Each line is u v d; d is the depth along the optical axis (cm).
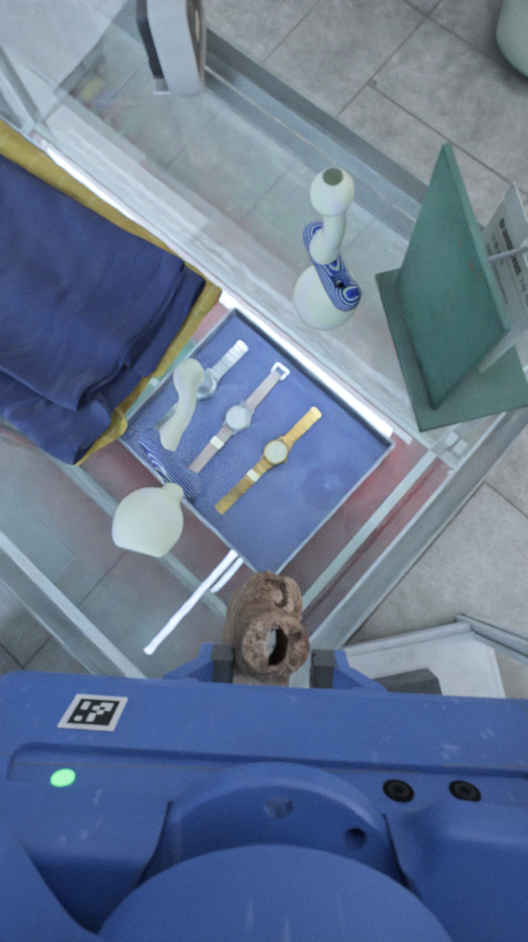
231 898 8.5
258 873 8.9
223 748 14.9
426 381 44.9
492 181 150.8
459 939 11.4
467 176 151.7
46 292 48.0
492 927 11.3
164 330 48.1
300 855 9.2
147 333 47.7
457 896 11.2
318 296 43.0
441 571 137.5
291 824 12.0
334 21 162.3
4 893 8.6
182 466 45.0
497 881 11.1
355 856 12.1
